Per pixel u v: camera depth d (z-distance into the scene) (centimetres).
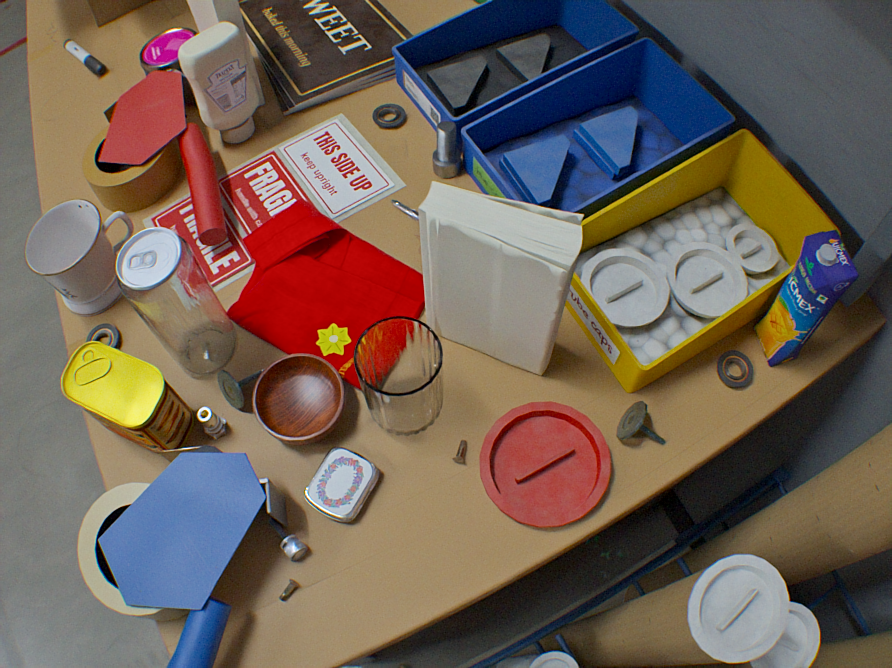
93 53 86.5
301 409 58.8
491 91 76.3
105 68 82.9
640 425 54.7
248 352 62.2
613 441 57.4
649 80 72.3
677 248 65.7
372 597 51.5
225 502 49.6
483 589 51.7
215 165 69.4
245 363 61.7
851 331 61.8
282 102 77.3
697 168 63.1
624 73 72.0
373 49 79.8
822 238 47.9
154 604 45.7
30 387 158.9
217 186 67.5
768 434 94.0
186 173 73.2
